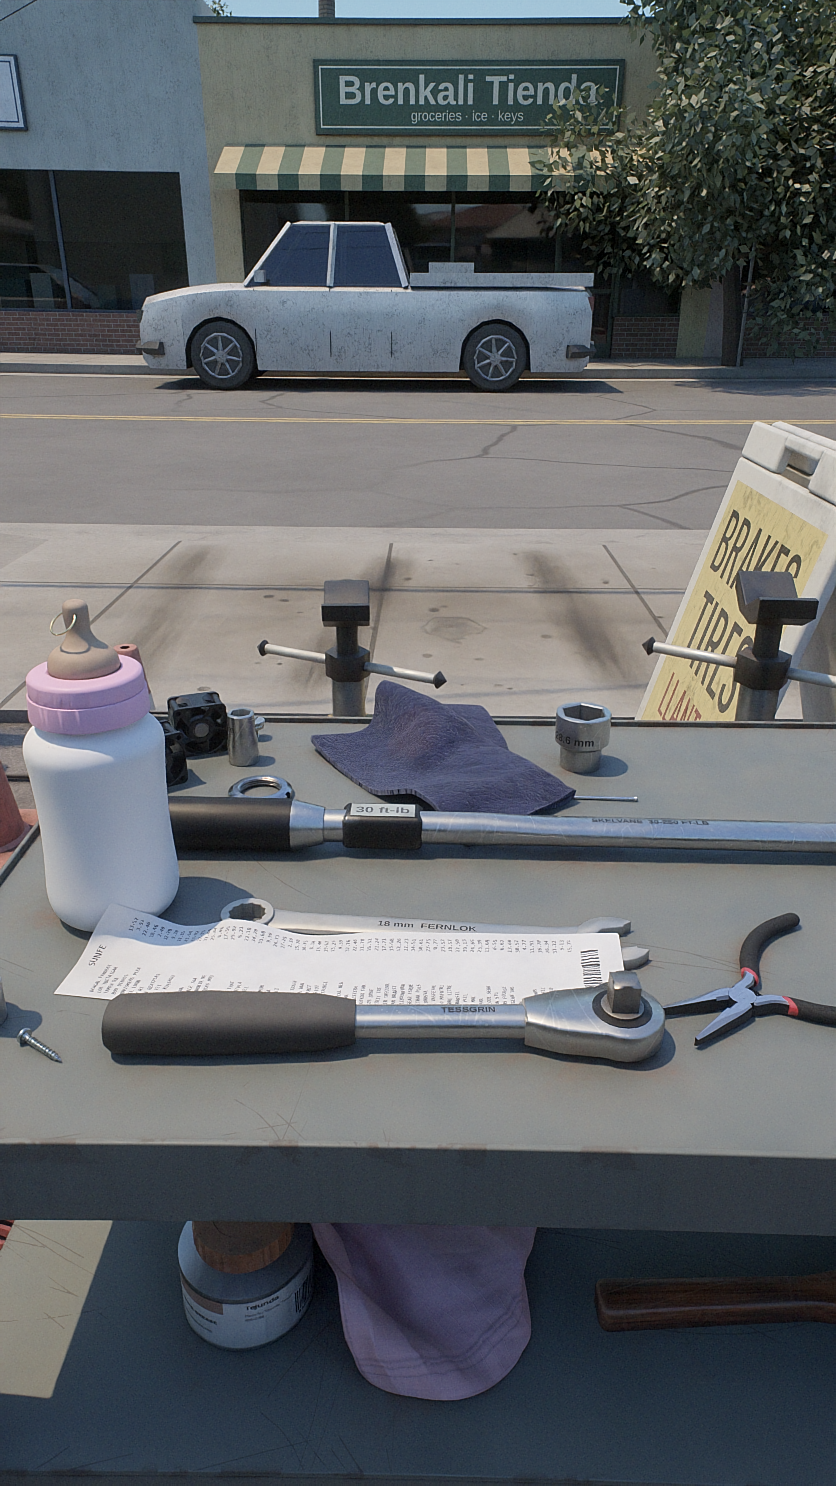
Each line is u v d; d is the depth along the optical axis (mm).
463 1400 532
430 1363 532
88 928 544
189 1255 559
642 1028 455
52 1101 438
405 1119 429
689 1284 547
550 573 4305
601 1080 451
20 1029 481
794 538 1643
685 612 2083
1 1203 425
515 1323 559
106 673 507
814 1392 539
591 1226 425
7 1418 525
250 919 565
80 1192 422
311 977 516
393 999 500
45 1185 421
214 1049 455
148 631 3510
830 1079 453
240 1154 412
